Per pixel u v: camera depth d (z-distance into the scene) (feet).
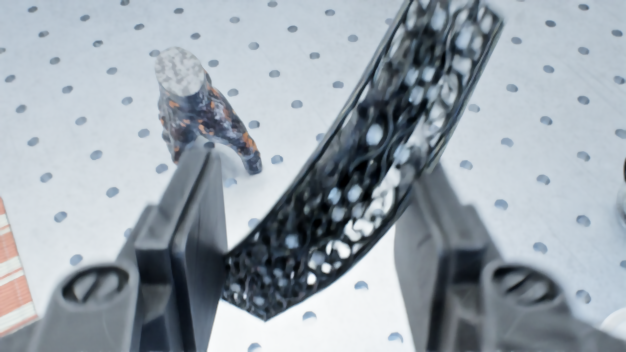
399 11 0.336
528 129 1.687
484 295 0.238
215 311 0.357
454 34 0.346
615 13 1.948
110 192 1.643
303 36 1.943
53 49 1.954
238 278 0.411
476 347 0.255
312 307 1.407
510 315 0.226
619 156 1.621
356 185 0.328
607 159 1.617
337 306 1.406
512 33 1.913
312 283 0.386
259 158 1.604
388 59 0.327
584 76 1.794
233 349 1.356
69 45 1.962
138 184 1.630
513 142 1.662
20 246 1.533
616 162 1.610
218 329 1.385
